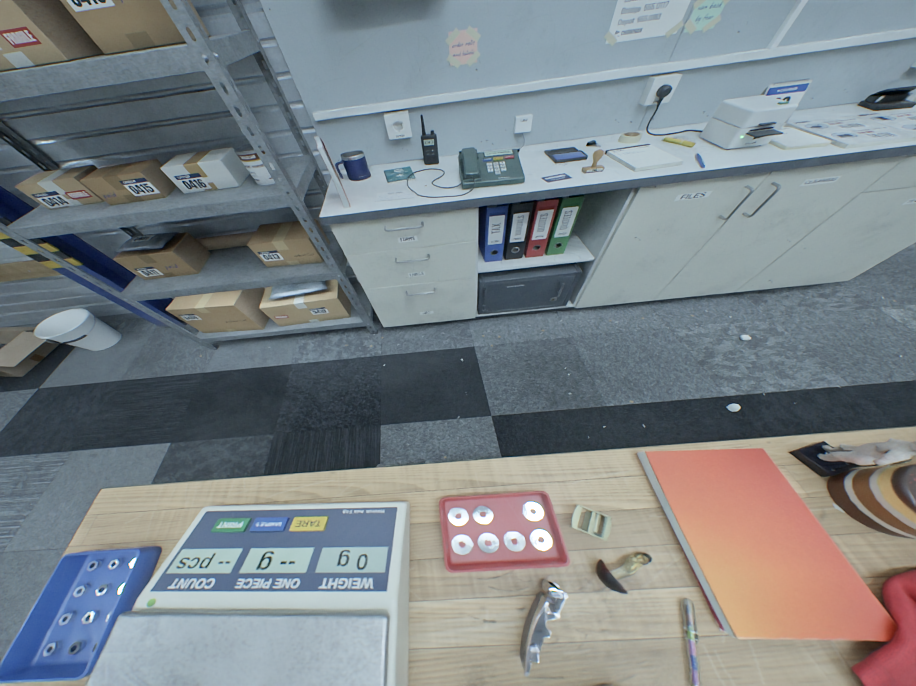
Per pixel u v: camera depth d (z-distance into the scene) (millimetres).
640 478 388
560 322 1692
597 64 996
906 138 909
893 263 1720
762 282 1524
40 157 1148
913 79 1092
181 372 1743
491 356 1590
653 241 1218
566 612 314
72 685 317
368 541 330
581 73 1015
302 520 355
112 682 254
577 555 344
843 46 978
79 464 1430
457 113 1097
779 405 1271
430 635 314
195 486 440
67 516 1279
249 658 254
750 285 1541
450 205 989
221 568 320
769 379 1350
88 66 665
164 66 673
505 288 1457
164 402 1616
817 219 1168
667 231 1175
